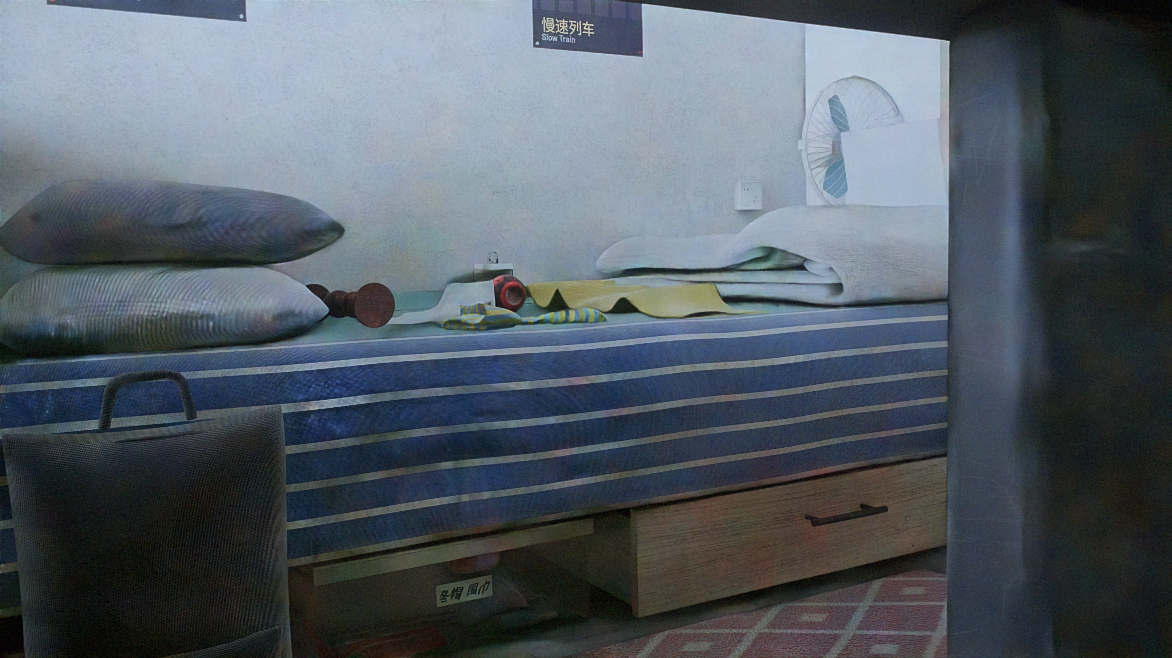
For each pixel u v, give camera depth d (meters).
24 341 1.234
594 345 1.518
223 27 2.365
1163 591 0.178
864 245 1.854
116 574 0.982
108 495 0.986
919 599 1.669
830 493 1.755
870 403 1.778
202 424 1.101
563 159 2.828
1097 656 0.169
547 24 2.781
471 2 2.669
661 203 2.999
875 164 2.474
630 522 1.591
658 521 1.577
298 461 1.282
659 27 2.964
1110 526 0.169
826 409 1.726
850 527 1.782
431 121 2.630
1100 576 0.168
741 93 3.125
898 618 1.586
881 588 1.726
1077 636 0.166
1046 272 0.159
